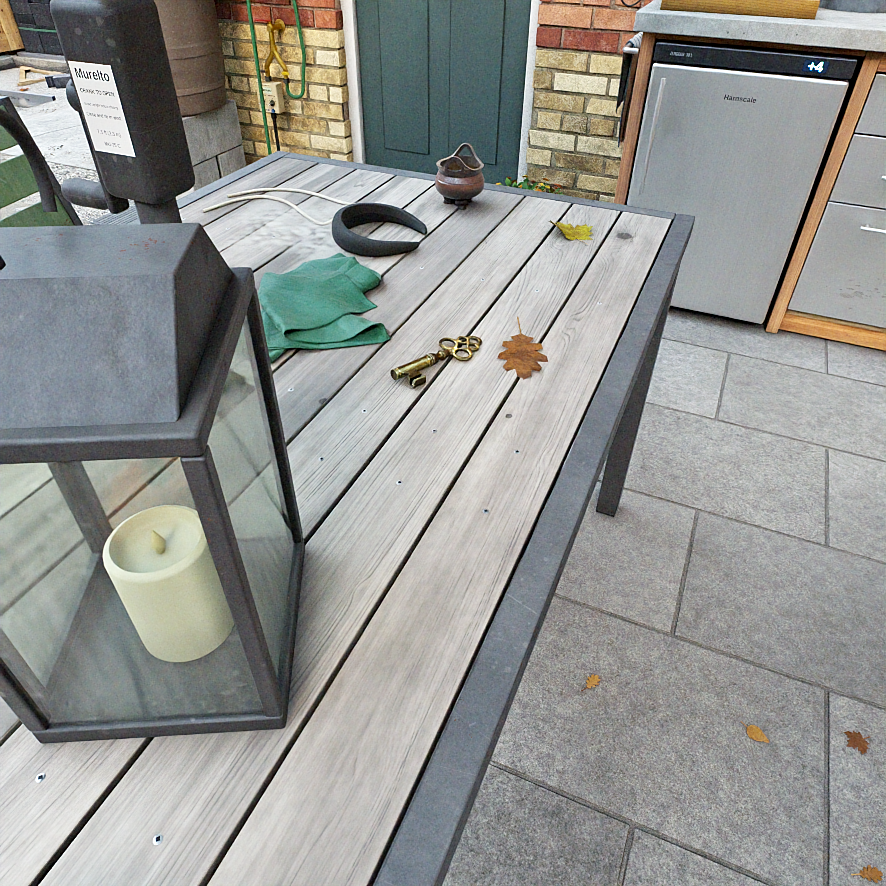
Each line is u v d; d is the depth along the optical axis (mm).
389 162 3273
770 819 1113
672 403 2004
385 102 3094
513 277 1011
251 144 3431
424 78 2956
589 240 1112
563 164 2855
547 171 2899
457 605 550
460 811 428
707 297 2305
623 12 2438
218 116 3083
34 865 401
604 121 2686
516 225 1157
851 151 1915
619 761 1186
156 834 416
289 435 716
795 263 2158
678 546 1572
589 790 1148
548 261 1049
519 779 1161
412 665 507
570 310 929
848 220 2022
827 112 1855
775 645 1369
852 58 1779
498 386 789
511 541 603
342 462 683
